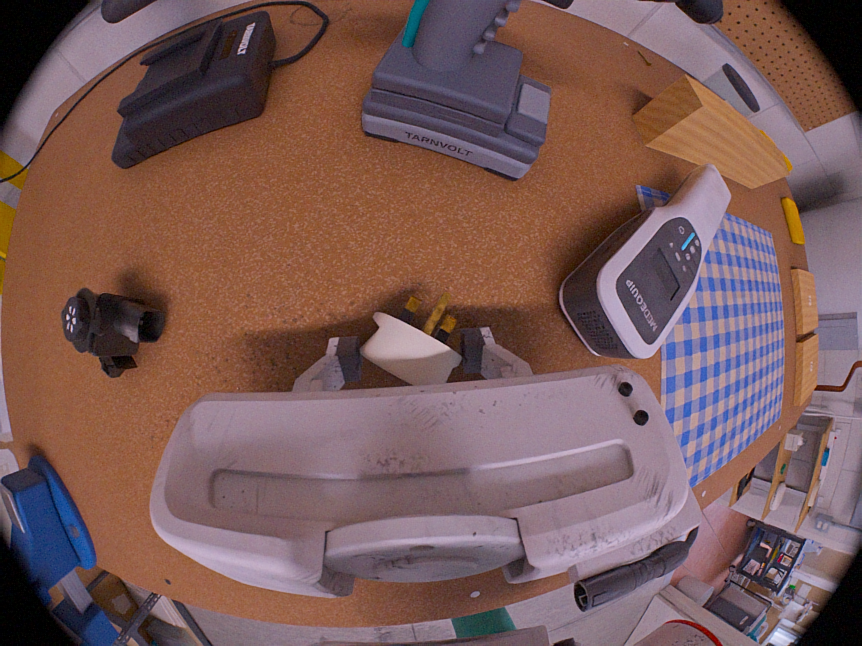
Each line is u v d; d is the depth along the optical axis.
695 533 0.070
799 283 0.287
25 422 0.114
